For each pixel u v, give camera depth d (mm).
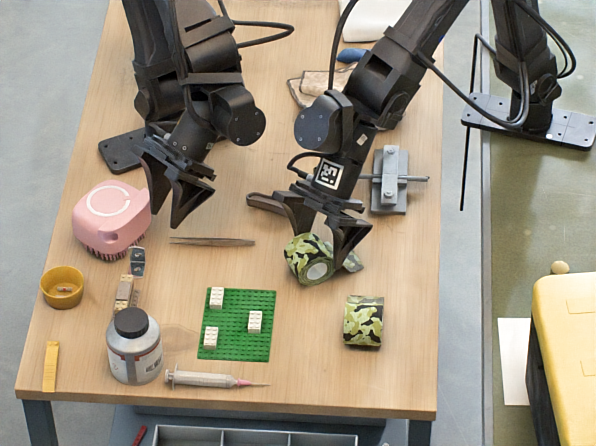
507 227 2361
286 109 2543
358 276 2298
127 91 2577
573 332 1972
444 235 3456
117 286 2290
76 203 2406
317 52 2638
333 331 2228
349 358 2195
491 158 2461
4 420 3131
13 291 3361
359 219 2252
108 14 2712
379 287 2283
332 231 2206
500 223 2366
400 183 2408
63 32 3941
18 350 3251
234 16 2704
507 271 2301
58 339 2224
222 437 2704
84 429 3113
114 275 2305
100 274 2307
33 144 3667
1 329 3290
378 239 2347
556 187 2416
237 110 2158
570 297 2011
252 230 2363
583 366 1935
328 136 2131
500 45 2352
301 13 2708
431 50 2181
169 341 2220
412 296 2271
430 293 2274
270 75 2600
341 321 2241
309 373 2178
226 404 2155
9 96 3781
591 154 2464
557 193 2408
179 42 2154
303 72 2593
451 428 3104
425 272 2302
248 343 2211
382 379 2169
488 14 2700
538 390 2047
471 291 3345
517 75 2396
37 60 3870
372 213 2381
